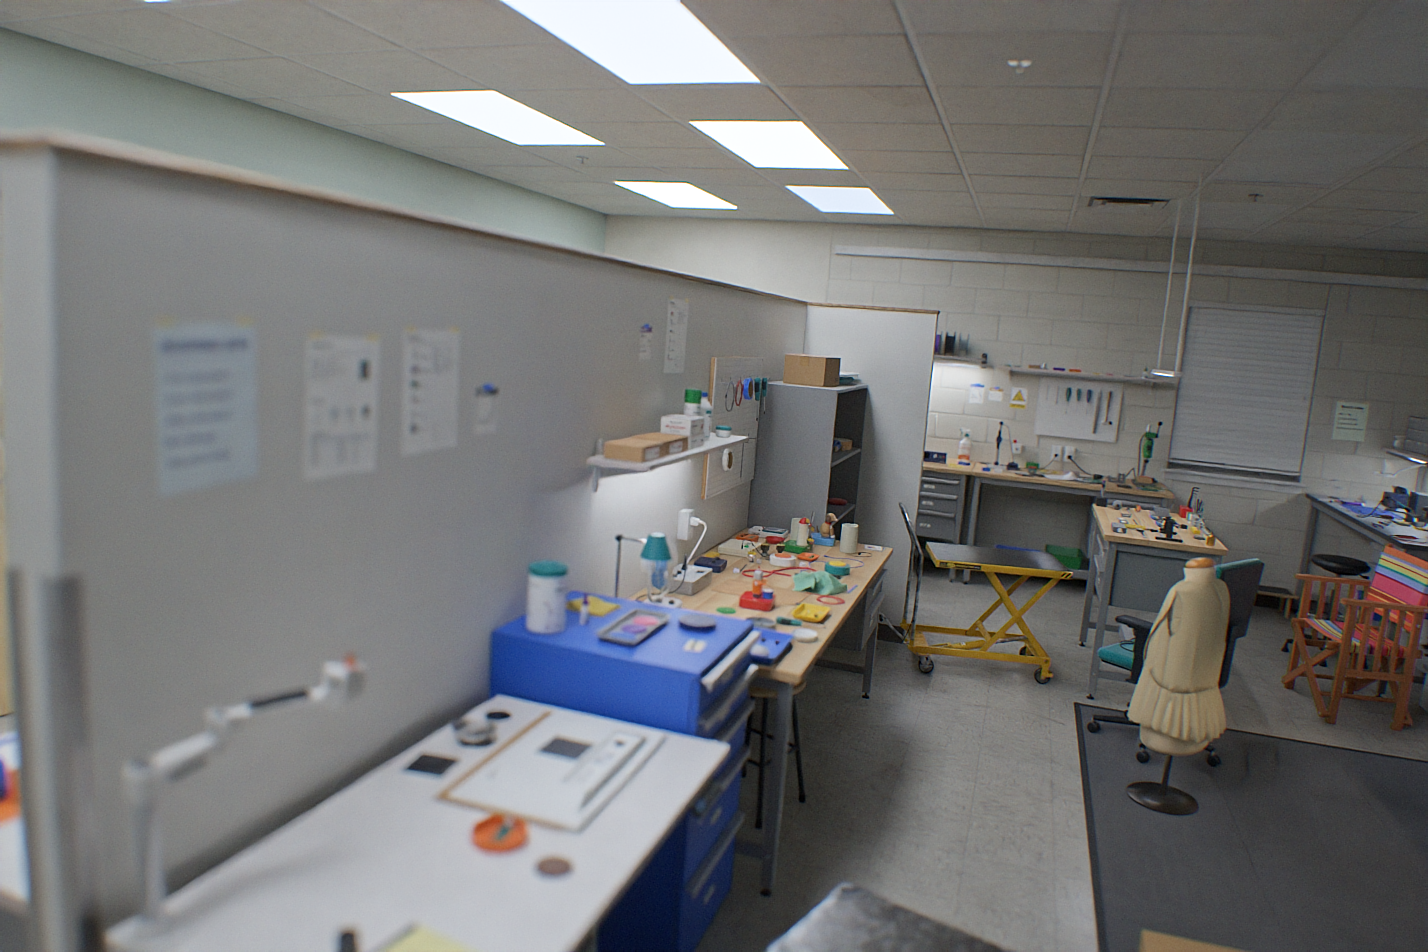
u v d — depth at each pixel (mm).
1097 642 4854
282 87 4196
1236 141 3849
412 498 2159
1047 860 3288
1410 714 4942
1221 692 5125
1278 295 6808
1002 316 7469
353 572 1991
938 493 7137
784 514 4815
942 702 4724
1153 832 3527
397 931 1526
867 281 7787
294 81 4068
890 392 5474
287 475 1775
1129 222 6403
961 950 2203
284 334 1725
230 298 1596
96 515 1400
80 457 1364
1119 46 2835
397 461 2091
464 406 2316
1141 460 7251
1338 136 3632
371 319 1951
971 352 7578
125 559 1458
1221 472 7187
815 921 2284
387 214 1948
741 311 4366
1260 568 4129
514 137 5131
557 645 2498
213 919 1508
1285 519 6961
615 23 3036
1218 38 2656
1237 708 4893
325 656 1935
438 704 2358
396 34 3274
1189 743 3620
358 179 5378
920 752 4120
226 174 1546
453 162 6076
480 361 2360
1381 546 5367
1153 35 2690
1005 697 4850
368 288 1930
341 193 5262
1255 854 3398
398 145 5557
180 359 1513
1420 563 4712
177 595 1562
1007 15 2646
